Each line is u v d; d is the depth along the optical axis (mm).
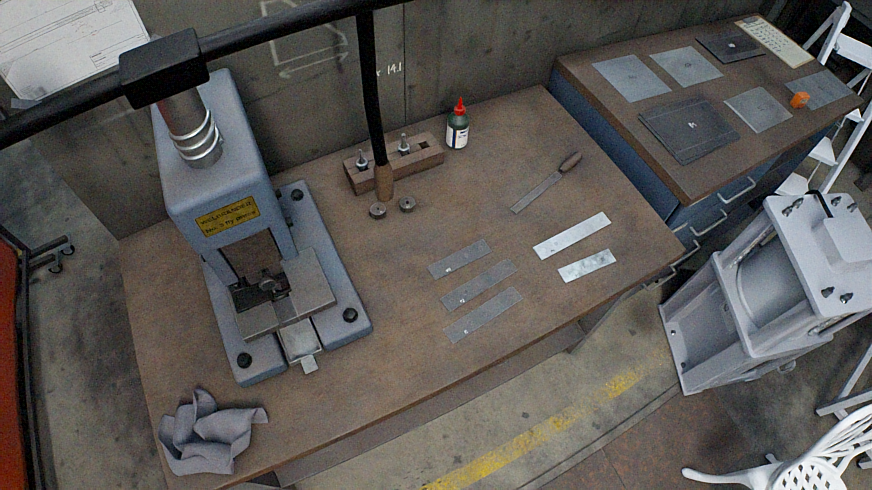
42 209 2191
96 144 895
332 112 1198
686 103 1335
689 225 1430
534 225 1198
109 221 1077
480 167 1294
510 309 1073
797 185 2228
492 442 1697
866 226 1253
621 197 1259
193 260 1110
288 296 990
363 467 1632
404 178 1264
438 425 1728
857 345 1905
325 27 980
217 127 645
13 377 1458
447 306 1071
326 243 1092
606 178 1293
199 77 484
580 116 1444
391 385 972
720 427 1712
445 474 1629
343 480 1602
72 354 1778
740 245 1447
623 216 1224
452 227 1186
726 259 1529
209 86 695
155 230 1153
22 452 1327
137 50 467
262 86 1023
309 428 914
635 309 2006
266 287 835
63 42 693
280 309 973
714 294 1688
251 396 942
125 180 1012
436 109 1383
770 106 1378
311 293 996
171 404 918
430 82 1279
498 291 1097
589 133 1438
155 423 892
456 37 1186
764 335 1333
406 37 1112
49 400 1658
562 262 1143
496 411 1762
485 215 1209
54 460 1528
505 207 1225
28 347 1610
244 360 920
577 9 1293
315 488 1579
